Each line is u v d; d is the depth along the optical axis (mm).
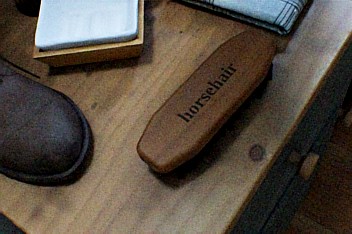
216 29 489
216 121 379
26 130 406
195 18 502
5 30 542
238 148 409
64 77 488
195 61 470
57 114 418
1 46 529
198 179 400
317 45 456
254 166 398
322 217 1081
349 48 509
